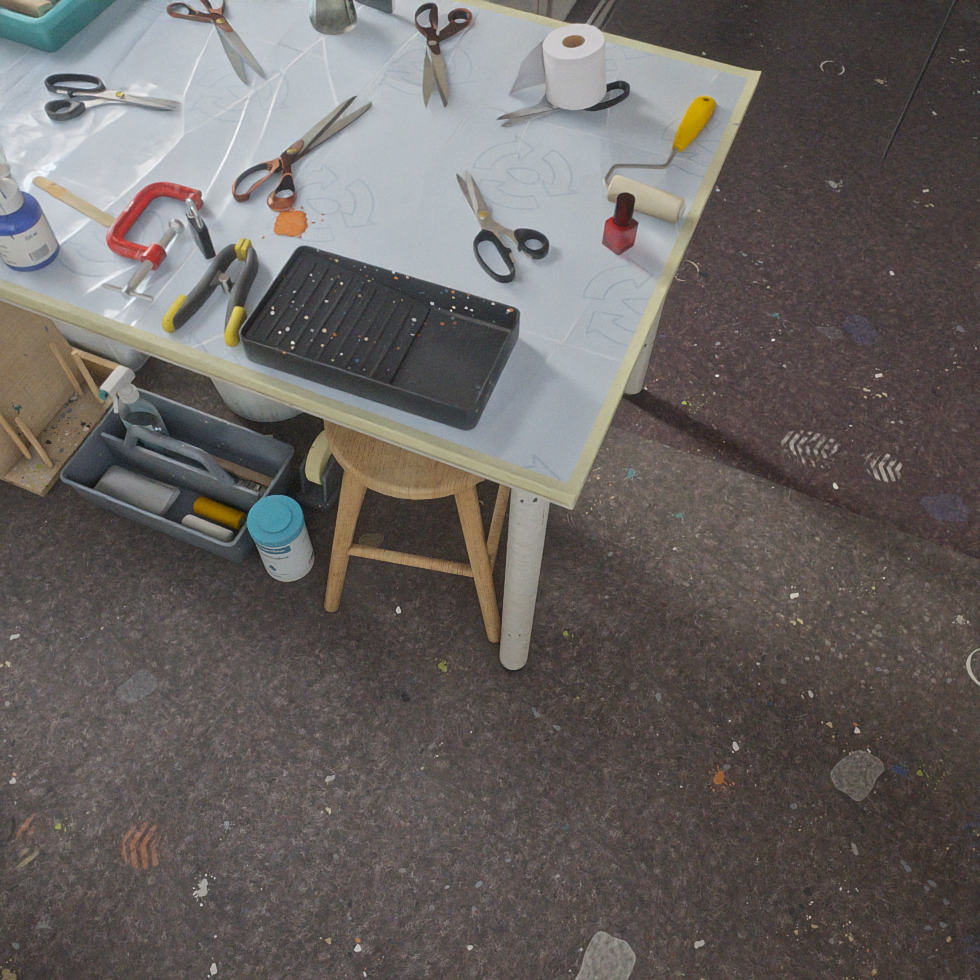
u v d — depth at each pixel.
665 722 1.615
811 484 1.874
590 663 1.669
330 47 1.412
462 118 1.330
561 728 1.606
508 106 1.346
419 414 1.046
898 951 1.433
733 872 1.489
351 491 1.435
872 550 1.798
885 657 1.684
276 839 1.504
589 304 1.148
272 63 1.389
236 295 1.116
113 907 1.447
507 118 1.323
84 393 1.940
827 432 1.942
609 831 1.518
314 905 1.453
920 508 1.849
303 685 1.639
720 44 2.642
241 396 1.845
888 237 2.247
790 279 2.169
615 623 1.710
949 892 1.478
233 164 1.271
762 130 2.447
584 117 1.335
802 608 1.732
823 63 2.602
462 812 1.530
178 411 1.844
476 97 1.355
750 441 1.927
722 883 1.480
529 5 2.722
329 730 1.598
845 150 2.410
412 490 1.328
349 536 1.531
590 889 1.472
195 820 1.517
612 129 1.323
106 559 1.761
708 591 1.747
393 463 1.350
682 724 1.613
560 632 1.699
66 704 1.614
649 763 1.577
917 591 1.754
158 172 1.260
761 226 2.259
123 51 1.398
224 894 1.459
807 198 2.314
